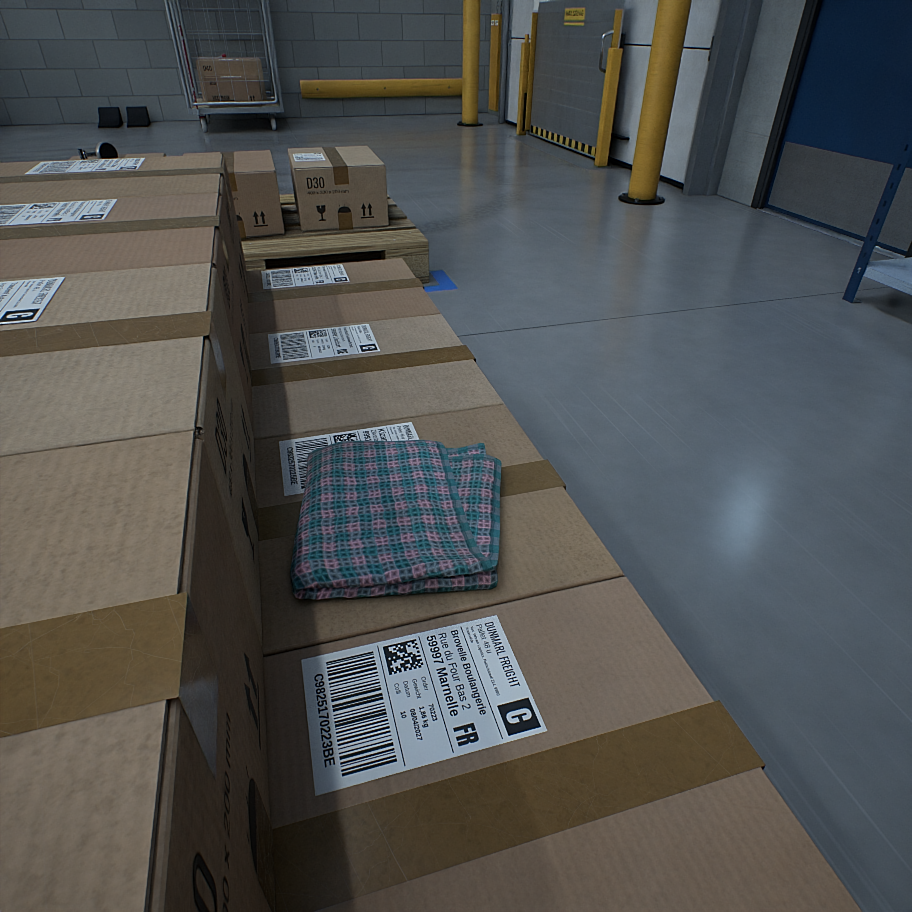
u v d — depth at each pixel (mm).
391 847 349
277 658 453
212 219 697
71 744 190
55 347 421
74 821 172
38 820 172
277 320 967
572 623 482
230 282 716
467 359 859
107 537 267
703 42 3013
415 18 5584
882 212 1839
